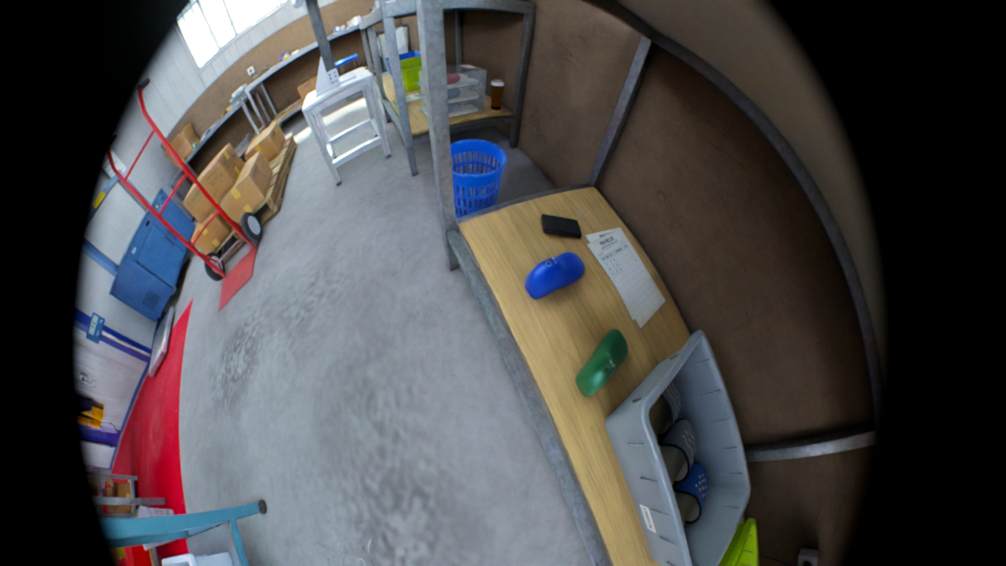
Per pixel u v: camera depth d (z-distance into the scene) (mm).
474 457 618
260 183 761
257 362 655
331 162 840
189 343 639
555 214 652
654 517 328
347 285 771
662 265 616
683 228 477
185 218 715
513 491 592
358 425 624
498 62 809
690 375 419
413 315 741
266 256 828
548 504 581
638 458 353
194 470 436
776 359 255
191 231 830
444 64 244
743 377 384
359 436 614
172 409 487
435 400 662
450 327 733
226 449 520
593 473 429
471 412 656
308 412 620
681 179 408
